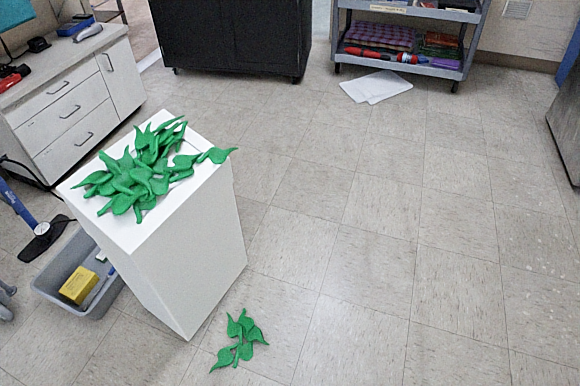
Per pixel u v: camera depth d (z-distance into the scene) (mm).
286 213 1398
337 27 1991
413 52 2145
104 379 933
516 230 1262
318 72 2280
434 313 1045
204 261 943
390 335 1003
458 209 1361
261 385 916
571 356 909
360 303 1090
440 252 1215
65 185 719
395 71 2256
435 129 1768
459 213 1345
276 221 1369
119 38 1683
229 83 2219
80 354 987
